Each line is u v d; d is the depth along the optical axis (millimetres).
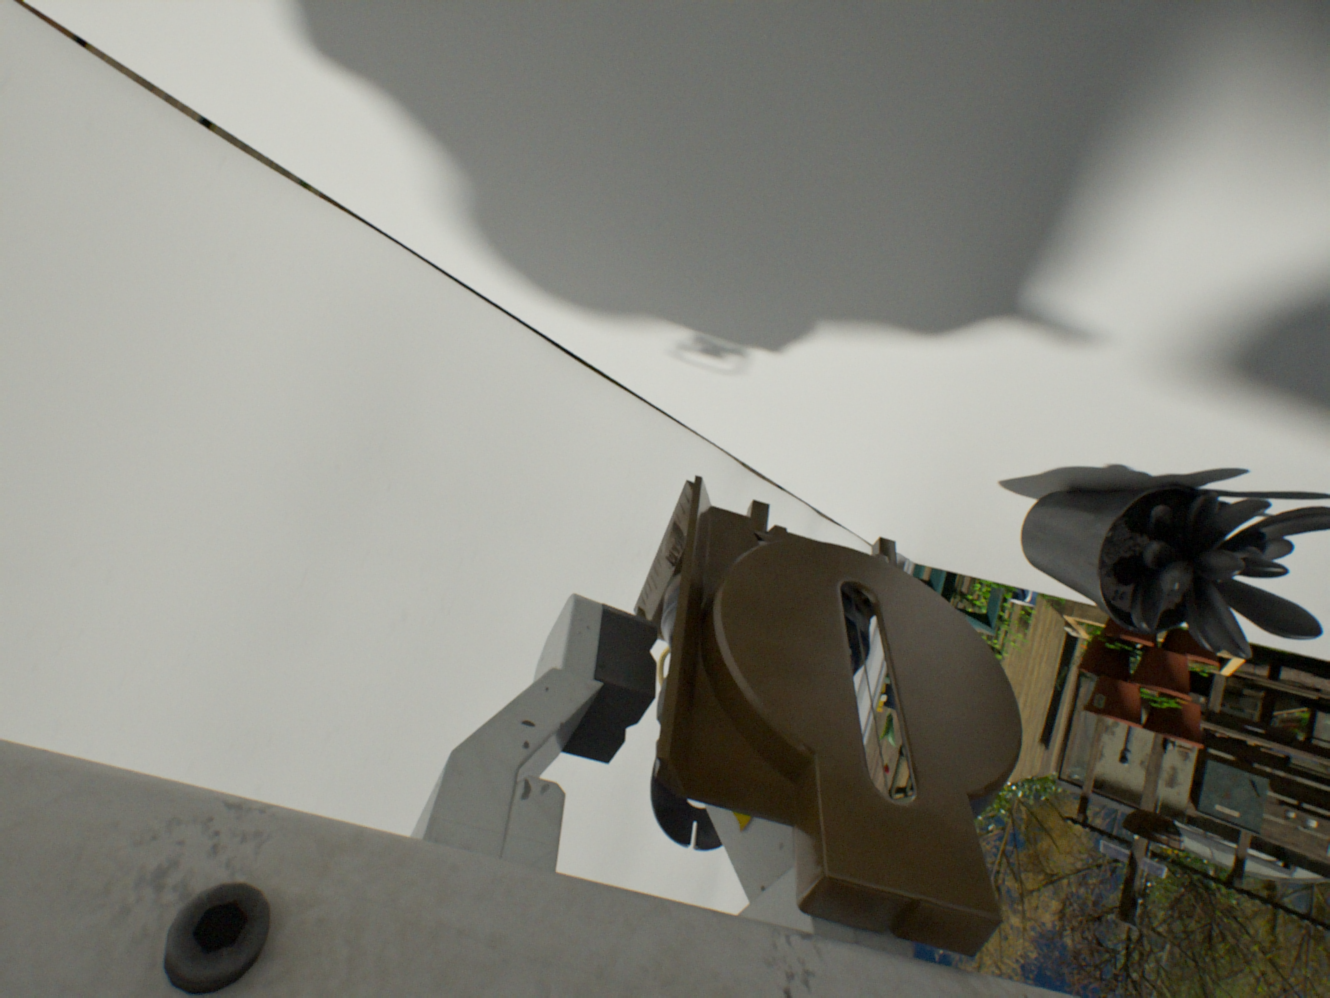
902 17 108
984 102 119
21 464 206
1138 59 103
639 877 517
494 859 60
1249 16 92
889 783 3298
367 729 311
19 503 208
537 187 199
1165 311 163
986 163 134
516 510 361
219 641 254
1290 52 95
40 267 202
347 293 270
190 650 247
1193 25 95
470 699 357
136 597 234
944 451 331
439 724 344
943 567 767
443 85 164
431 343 303
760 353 277
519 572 370
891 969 67
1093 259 153
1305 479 233
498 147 184
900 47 114
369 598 300
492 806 69
